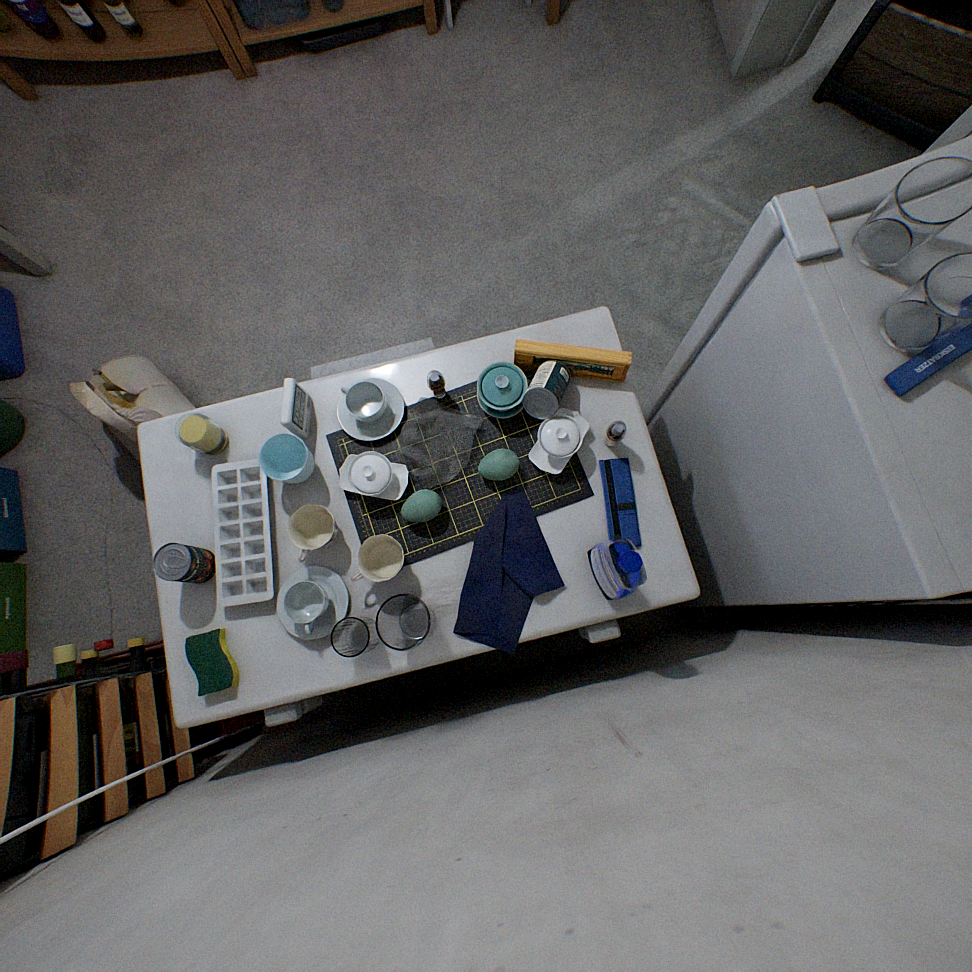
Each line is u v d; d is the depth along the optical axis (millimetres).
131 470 2055
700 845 378
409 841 526
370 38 2397
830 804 391
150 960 453
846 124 2219
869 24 2028
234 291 2184
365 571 1036
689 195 2188
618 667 1314
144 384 1871
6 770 851
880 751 460
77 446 2083
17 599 1943
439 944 340
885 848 334
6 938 658
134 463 2060
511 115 2294
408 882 436
